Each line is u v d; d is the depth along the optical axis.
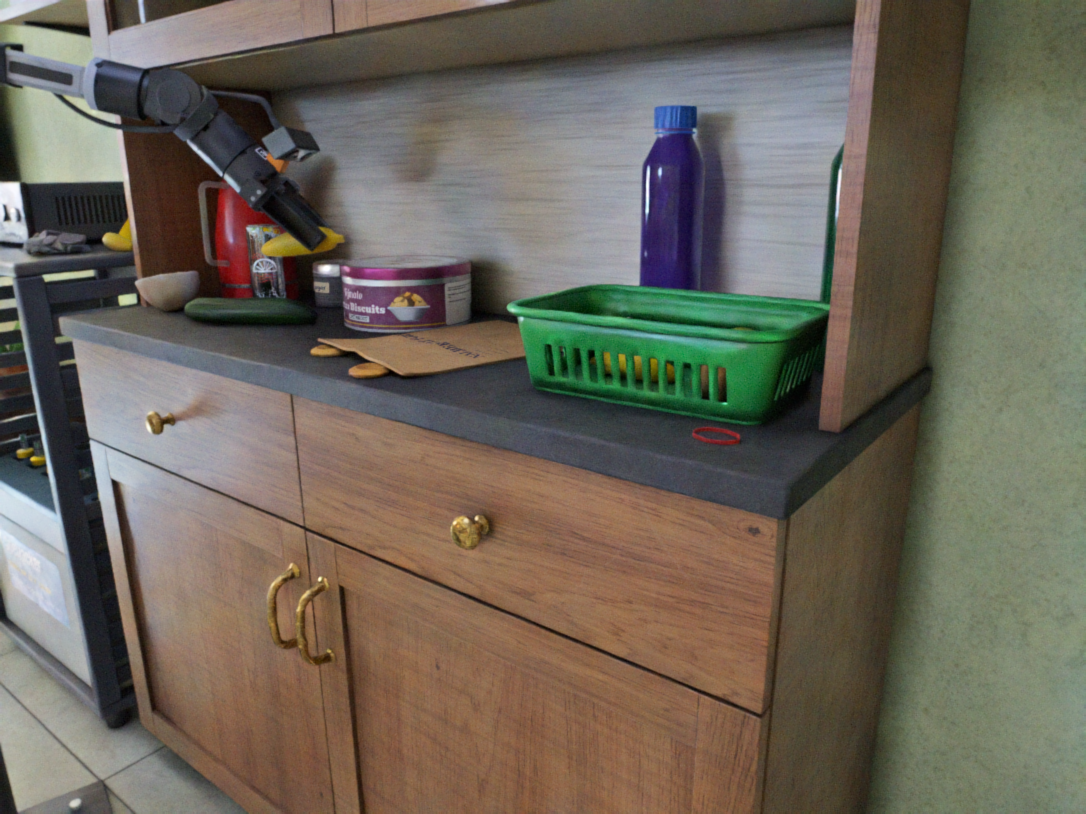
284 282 1.295
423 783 0.953
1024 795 0.924
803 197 0.910
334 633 0.982
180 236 1.363
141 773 1.464
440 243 1.276
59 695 1.688
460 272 1.120
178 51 1.078
